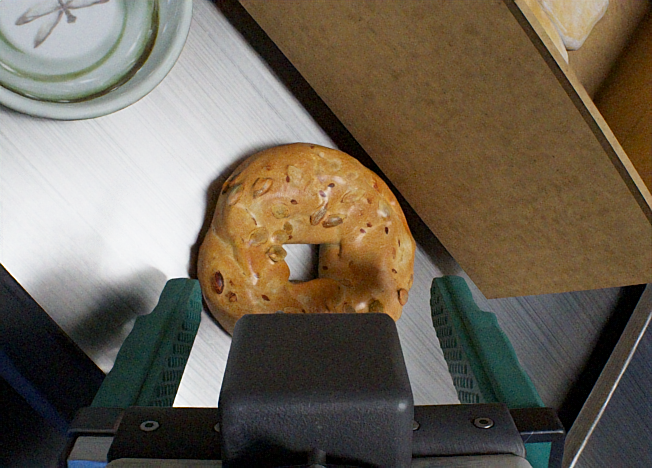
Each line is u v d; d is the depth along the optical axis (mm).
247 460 123
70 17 267
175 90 297
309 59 294
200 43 304
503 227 304
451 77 261
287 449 123
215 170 304
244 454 123
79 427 163
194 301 253
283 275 290
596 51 424
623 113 389
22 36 257
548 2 386
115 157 282
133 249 284
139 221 286
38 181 266
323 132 332
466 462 138
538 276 314
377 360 132
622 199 257
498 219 302
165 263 290
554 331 401
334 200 298
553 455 167
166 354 207
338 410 121
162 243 290
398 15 253
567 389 404
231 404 121
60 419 259
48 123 269
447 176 300
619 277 286
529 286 322
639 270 277
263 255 286
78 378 234
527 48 234
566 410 403
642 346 402
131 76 271
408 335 349
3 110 261
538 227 292
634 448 394
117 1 277
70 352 225
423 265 356
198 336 295
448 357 232
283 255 290
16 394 253
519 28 230
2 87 240
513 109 256
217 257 283
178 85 298
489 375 193
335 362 132
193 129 300
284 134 322
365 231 310
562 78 239
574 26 397
